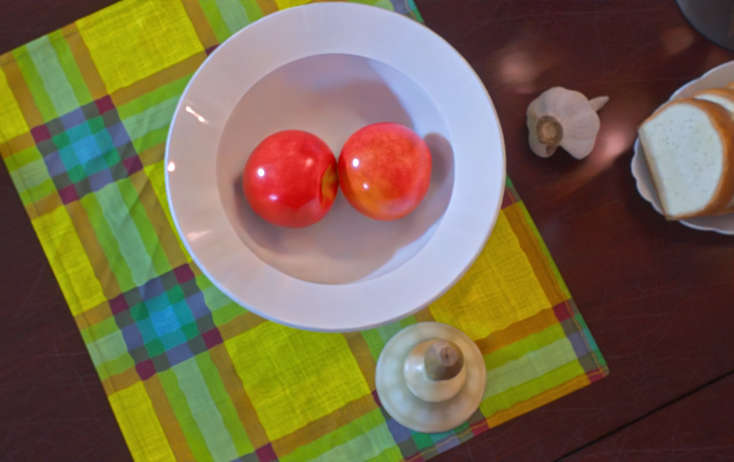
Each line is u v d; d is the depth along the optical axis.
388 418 0.930
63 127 0.970
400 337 0.933
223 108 0.898
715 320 0.948
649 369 0.940
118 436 0.926
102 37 0.984
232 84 0.899
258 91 0.918
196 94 0.890
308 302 0.867
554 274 0.952
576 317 0.946
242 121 0.923
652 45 0.989
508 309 0.947
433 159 0.932
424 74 0.904
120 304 0.944
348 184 0.896
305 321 0.858
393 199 0.888
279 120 0.947
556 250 0.957
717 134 0.879
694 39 0.991
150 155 0.966
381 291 0.871
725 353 0.943
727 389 0.938
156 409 0.929
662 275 0.954
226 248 0.876
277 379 0.934
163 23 0.987
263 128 0.942
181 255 0.952
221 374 0.935
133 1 0.990
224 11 0.990
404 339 0.929
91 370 0.935
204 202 0.882
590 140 0.933
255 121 0.934
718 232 0.961
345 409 0.931
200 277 0.948
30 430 0.926
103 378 0.933
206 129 0.893
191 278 0.948
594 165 0.970
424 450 0.926
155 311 0.943
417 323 0.941
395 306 0.862
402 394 0.908
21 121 0.970
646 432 0.931
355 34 0.906
